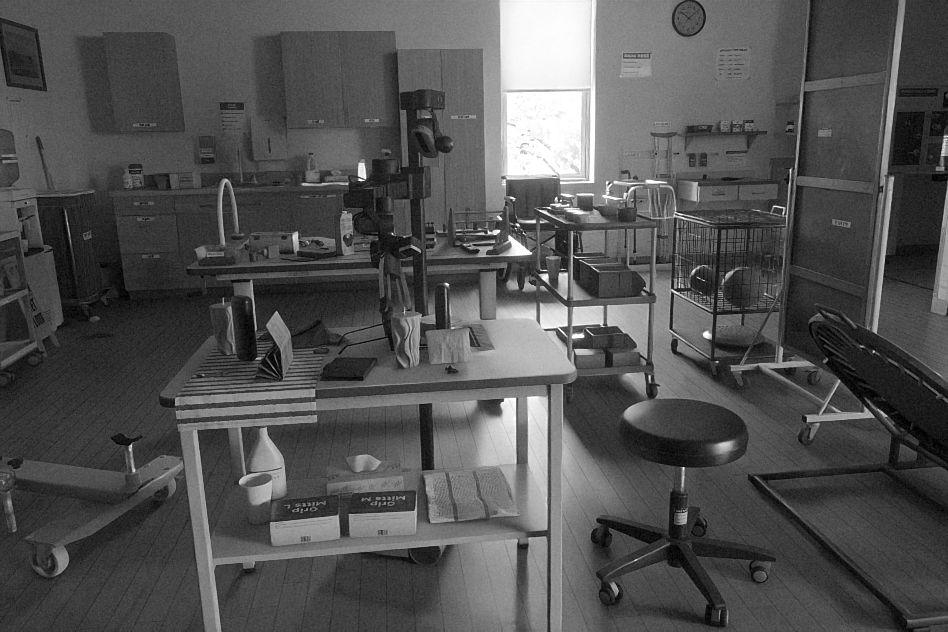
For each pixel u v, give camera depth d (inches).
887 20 110.65
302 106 241.12
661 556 84.28
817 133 129.93
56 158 239.93
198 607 82.48
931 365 159.64
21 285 169.33
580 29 263.24
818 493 105.06
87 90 243.78
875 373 91.76
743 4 264.04
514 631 77.38
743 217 156.33
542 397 145.45
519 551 92.14
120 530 99.15
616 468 114.20
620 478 110.89
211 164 254.05
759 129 275.49
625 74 264.51
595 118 266.89
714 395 144.51
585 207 158.85
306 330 81.62
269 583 86.64
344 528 75.43
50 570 88.91
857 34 117.73
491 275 146.52
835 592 82.69
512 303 226.14
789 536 94.20
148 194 229.96
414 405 142.64
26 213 192.10
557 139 274.25
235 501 81.54
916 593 82.20
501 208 270.24
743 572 86.78
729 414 82.67
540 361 71.30
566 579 86.17
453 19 252.94
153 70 233.04
